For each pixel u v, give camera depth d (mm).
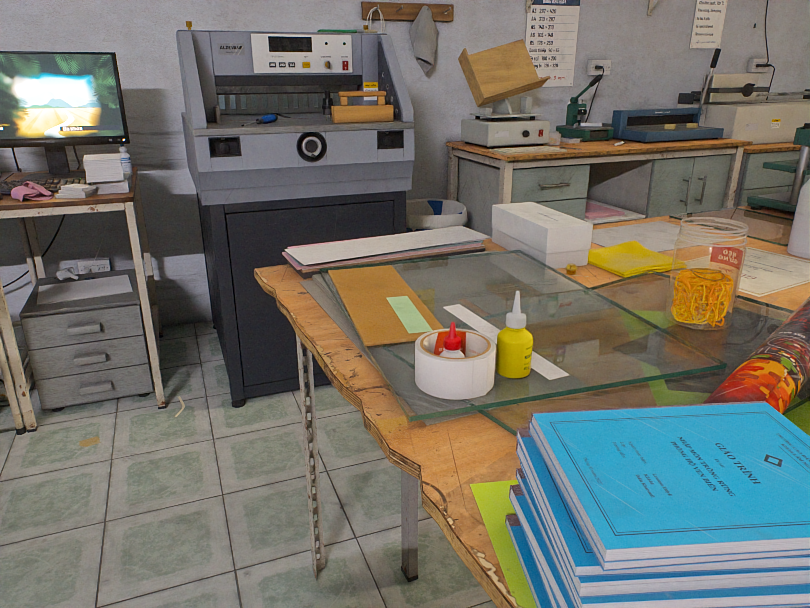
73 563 1509
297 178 1994
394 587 1430
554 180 2734
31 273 2509
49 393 2110
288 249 1242
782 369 655
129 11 2441
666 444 442
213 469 1856
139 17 2459
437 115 3028
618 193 3159
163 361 2549
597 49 3220
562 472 417
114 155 2016
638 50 3308
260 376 2185
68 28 2390
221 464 1880
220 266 2007
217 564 1501
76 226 2623
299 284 1132
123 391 2197
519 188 2684
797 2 3574
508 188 2640
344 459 1899
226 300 2051
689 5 3329
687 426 464
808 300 856
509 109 2849
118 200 1915
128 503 1715
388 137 2063
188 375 2430
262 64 2057
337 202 2076
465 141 2965
